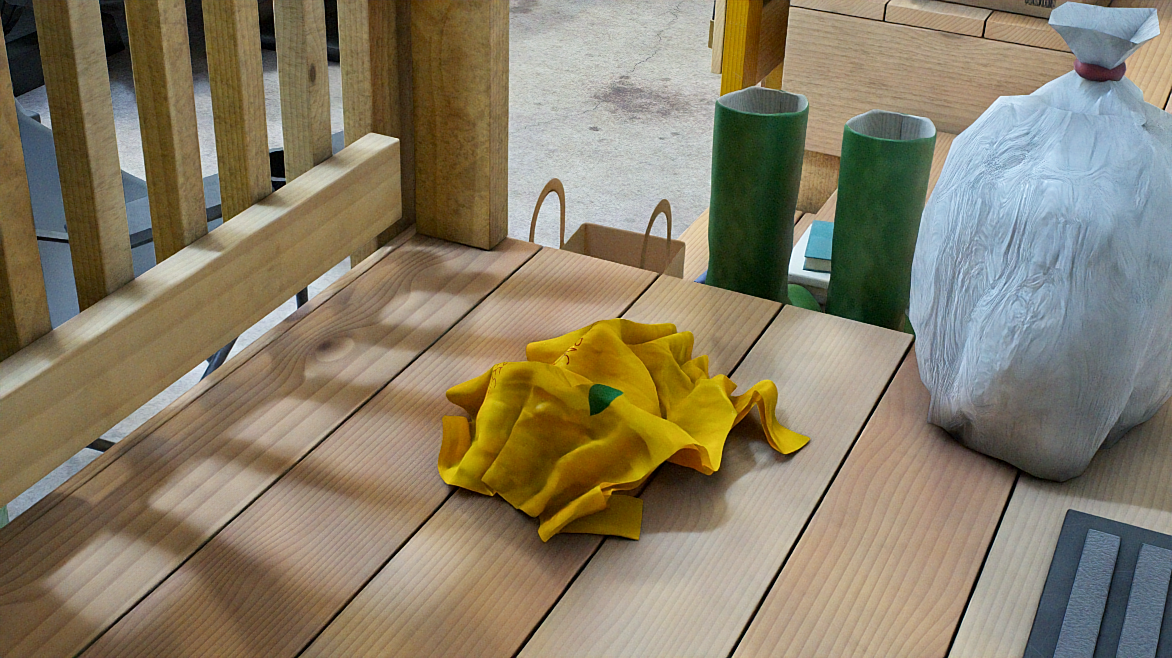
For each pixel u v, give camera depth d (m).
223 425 1.319
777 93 1.600
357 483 1.250
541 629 1.102
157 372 1.264
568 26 4.023
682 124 3.454
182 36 1.249
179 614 1.104
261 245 1.358
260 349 1.433
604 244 1.945
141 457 1.273
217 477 1.252
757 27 2.585
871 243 1.497
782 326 1.498
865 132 1.557
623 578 1.155
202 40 3.846
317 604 1.118
